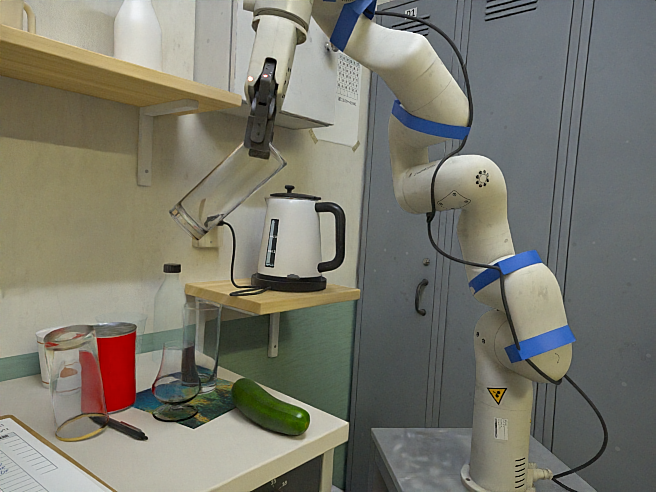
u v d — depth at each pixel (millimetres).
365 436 1552
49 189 877
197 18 1058
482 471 834
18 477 557
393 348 1478
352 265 1570
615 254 1086
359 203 1570
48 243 883
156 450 637
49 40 663
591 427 1122
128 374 751
